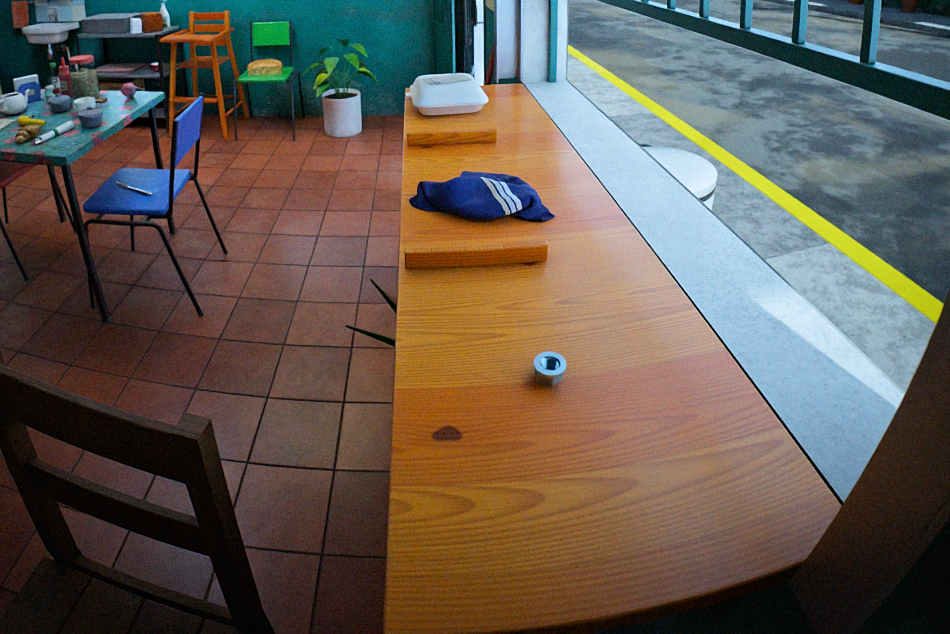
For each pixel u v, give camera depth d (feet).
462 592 0.735
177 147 5.466
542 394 1.349
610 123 3.794
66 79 6.750
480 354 1.564
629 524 0.851
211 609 1.406
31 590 1.275
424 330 1.711
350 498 3.121
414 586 0.755
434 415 1.300
